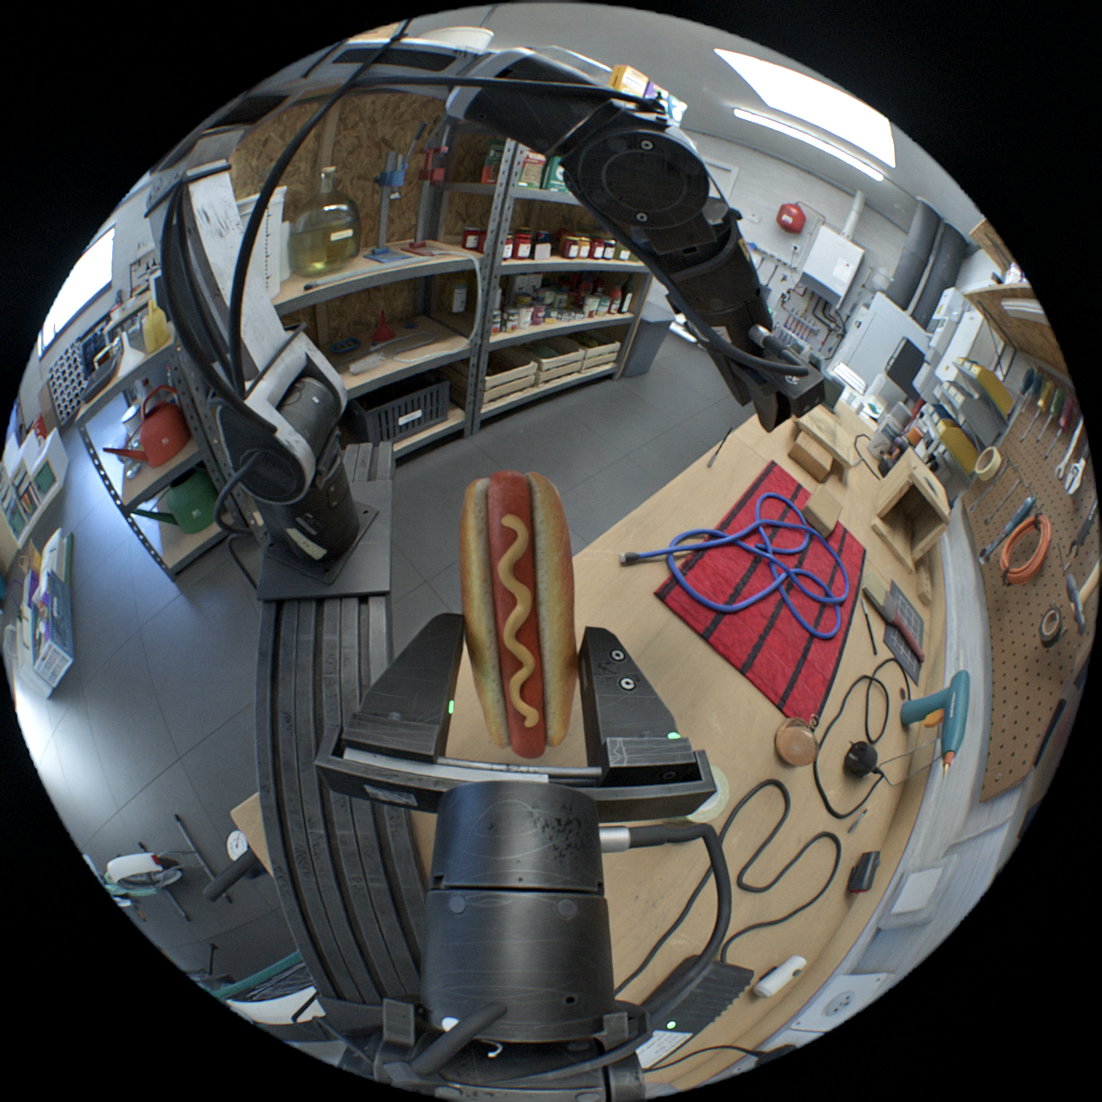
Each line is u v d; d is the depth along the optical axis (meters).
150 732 0.736
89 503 1.076
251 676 1.018
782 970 0.147
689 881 0.246
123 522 1.127
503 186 0.891
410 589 1.345
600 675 0.171
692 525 0.493
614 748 0.132
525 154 0.849
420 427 1.615
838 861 0.245
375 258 0.990
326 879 0.172
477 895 0.074
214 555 1.214
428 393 1.508
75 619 0.741
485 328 1.406
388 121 0.627
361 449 0.405
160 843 0.487
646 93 0.691
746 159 1.887
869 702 0.384
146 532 1.154
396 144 0.763
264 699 0.238
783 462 0.655
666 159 0.090
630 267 1.675
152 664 0.880
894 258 1.558
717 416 2.521
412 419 1.544
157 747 0.720
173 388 0.775
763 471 0.607
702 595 0.425
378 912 0.168
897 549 0.586
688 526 0.490
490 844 0.089
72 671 0.607
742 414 2.659
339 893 0.169
